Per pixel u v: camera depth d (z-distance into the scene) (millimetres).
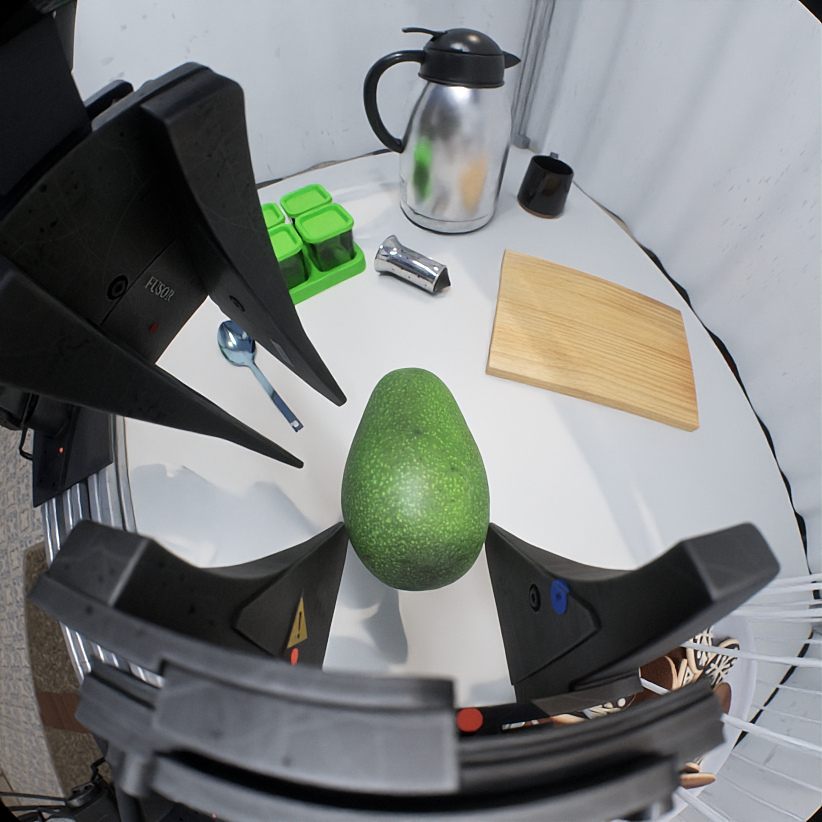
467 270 416
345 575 286
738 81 137
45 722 516
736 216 273
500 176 360
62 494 275
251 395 348
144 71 200
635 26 191
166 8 131
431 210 396
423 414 127
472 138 289
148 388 66
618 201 469
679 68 198
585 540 297
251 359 362
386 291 400
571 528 302
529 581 85
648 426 342
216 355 367
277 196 487
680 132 273
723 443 334
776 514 293
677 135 282
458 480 115
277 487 313
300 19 247
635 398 334
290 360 120
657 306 388
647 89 266
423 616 273
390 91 425
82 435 278
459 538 110
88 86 161
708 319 394
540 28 307
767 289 276
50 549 230
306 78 355
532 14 287
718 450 330
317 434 334
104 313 65
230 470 318
